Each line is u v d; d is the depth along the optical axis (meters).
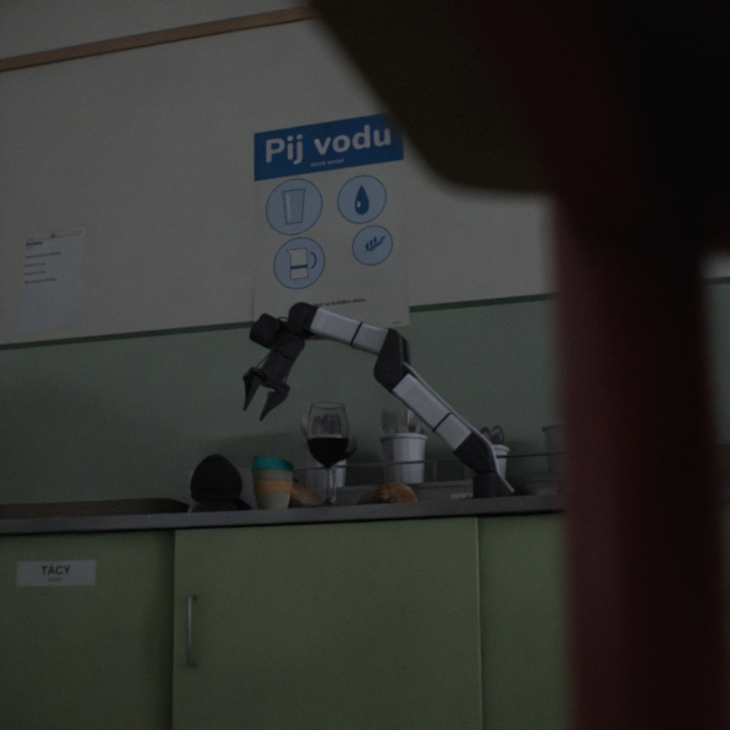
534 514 2.700
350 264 3.511
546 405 3.261
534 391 3.279
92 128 3.867
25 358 3.733
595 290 0.318
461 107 0.346
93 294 3.720
